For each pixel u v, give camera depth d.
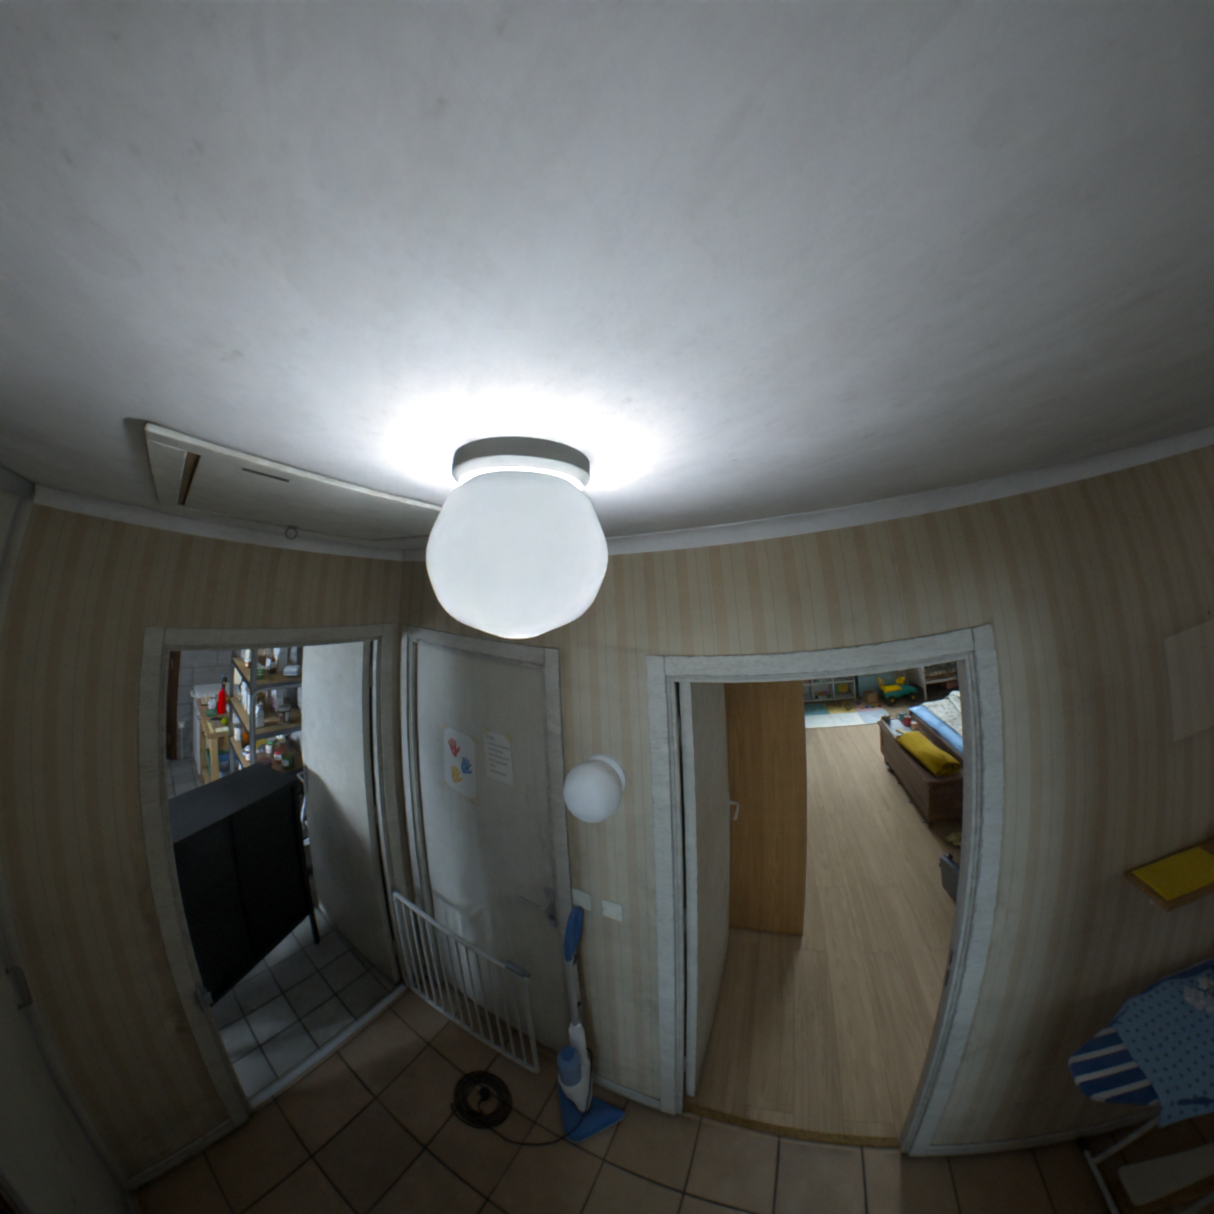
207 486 0.345
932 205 0.078
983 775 0.399
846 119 0.060
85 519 0.393
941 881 0.814
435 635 1.232
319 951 0.584
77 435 0.156
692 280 0.125
